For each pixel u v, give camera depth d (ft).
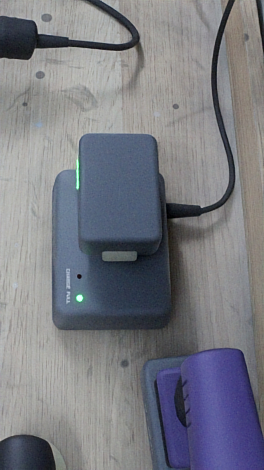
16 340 2.406
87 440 2.311
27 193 2.593
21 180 2.609
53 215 2.485
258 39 2.588
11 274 2.484
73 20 2.869
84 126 2.705
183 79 2.812
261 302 2.383
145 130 2.719
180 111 2.760
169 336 2.453
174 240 2.576
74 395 2.358
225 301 2.512
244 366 1.851
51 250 2.526
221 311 2.498
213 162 2.696
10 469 2.040
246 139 2.573
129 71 2.805
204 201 2.637
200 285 2.525
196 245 2.576
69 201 2.434
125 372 2.399
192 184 2.657
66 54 2.810
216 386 1.809
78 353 2.408
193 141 2.720
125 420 2.343
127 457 2.302
